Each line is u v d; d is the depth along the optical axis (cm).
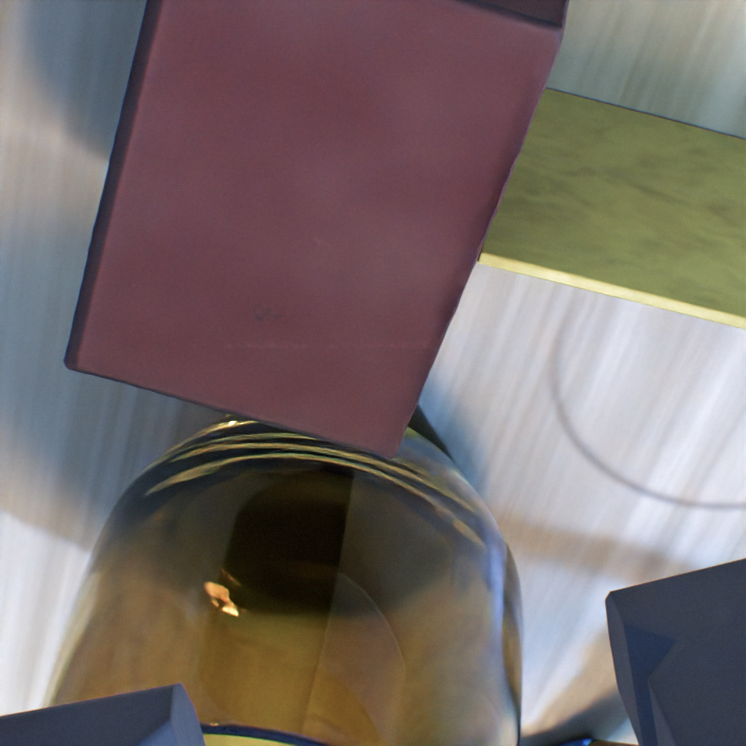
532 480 31.9
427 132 21.4
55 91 27.7
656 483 31.6
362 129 21.4
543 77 20.7
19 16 26.8
